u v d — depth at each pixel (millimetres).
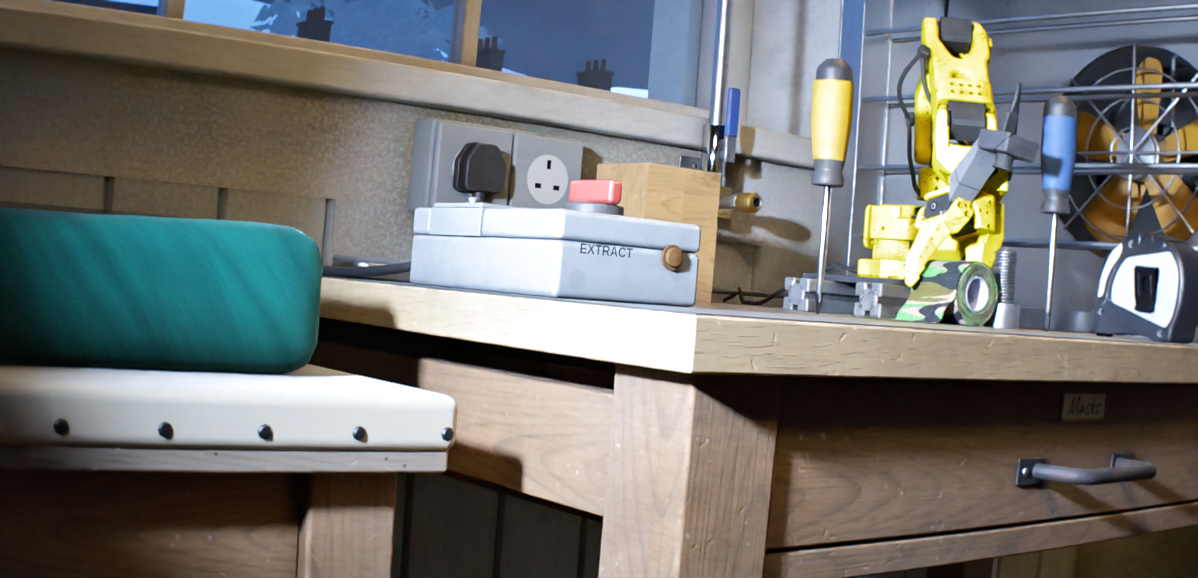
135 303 728
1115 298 1067
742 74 1970
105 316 716
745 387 730
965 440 853
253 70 1217
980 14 1704
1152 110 1525
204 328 755
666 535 715
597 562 1512
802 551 770
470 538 1411
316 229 1292
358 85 1282
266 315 780
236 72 1207
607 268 829
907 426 818
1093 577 2068
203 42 1186
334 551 753
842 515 787
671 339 692
